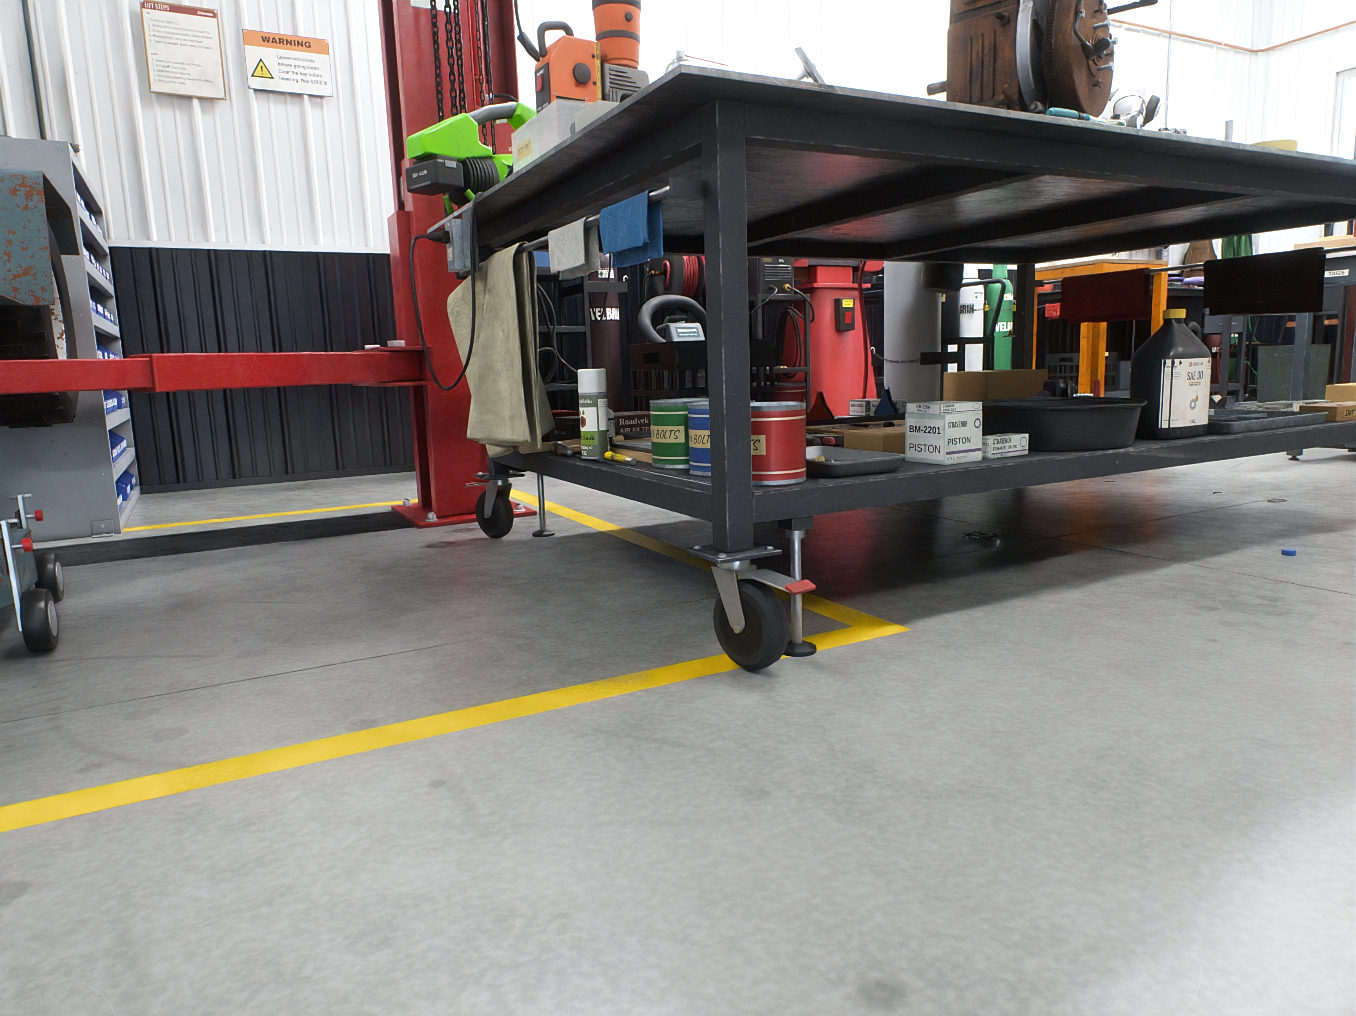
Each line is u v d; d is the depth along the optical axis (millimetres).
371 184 4283
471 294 2238
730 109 1329
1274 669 1381
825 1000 703
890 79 5643
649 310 4271
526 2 4521
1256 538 2310
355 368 2590
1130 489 3173
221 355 2227
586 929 802
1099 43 1686
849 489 1526
